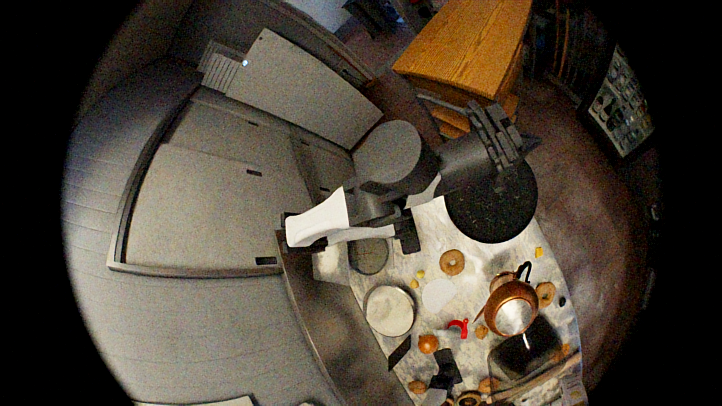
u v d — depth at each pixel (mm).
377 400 394
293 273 608
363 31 2495
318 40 1347
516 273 320
